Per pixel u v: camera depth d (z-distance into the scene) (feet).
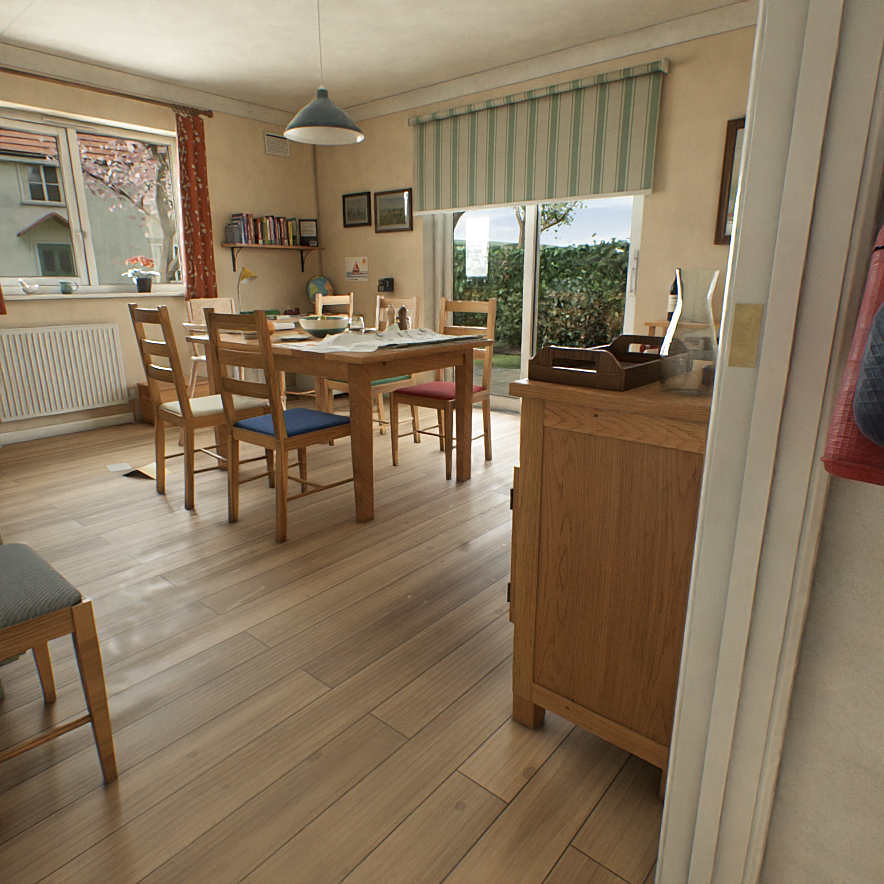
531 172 13.165
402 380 12.202
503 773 4.305
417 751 4.508
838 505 2.605
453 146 14.349
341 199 17.319
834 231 2.232
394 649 5.746
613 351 4.963
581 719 4.364
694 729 3.019
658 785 4.199
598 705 4.256
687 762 3.083
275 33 11.165
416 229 15.753
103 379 14.016
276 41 11.543
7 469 11.219
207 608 6.471
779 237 2.315
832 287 2.271
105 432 13.896
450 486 10.225
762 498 2.549
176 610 6.434
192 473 9.172
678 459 3.520
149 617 6.303
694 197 11.268
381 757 4.453
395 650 5.730
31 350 12.815
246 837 3.819
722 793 2.949
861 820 2.808
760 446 2.512
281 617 6.294
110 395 14.194
